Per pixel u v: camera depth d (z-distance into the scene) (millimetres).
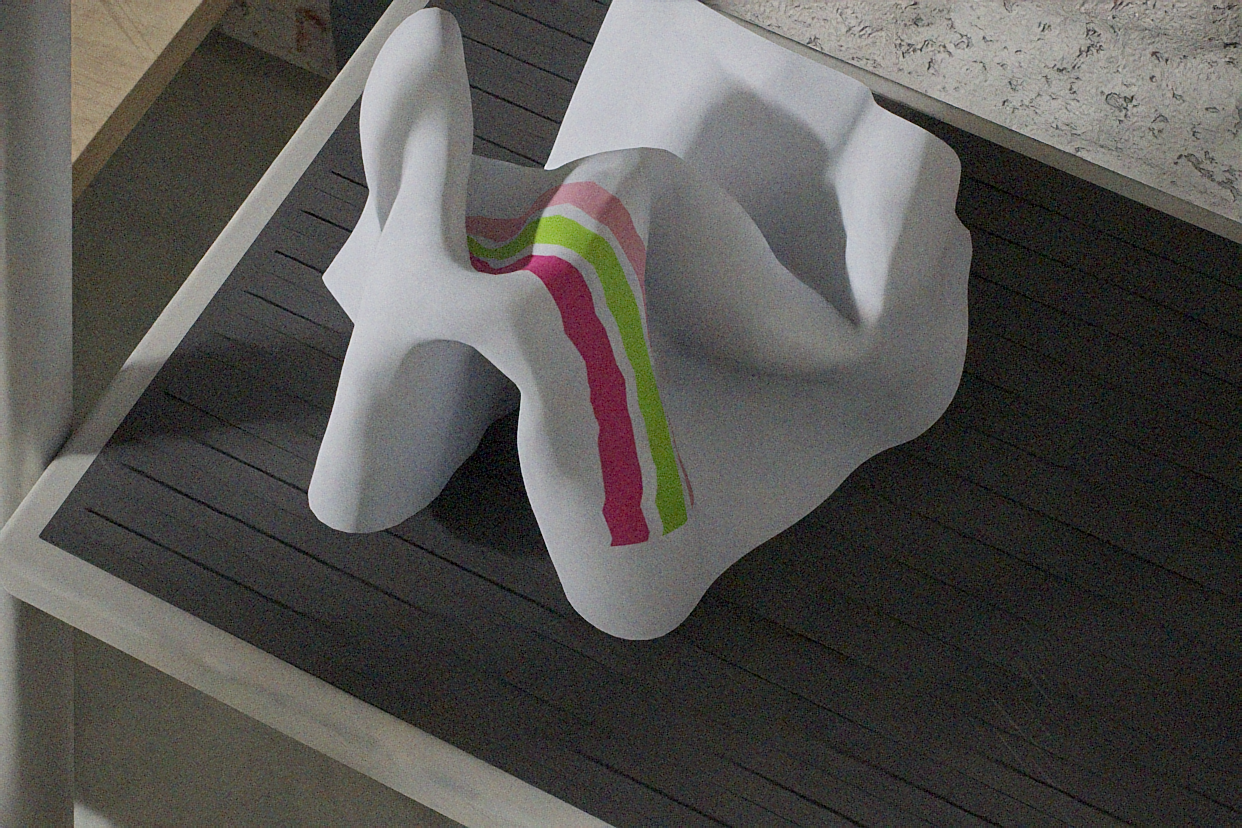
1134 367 452
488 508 431
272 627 416
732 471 422
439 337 362
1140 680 417
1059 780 406
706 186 400
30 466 437
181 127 1073
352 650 414
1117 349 454
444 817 899
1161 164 851
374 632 417
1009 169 477
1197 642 421
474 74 486
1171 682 416
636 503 390
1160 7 783
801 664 416
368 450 395
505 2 496
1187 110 822
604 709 410
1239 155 829
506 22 493
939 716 412
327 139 477
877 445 436
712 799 402
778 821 401
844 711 411
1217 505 436
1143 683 416
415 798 419
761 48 430
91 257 1033
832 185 416
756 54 430
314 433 439
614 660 415
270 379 444
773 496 424
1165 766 408
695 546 408
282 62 1095
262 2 1079
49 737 503
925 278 396
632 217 383
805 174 426
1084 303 459
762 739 408
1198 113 820
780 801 402
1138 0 787
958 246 431
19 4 359
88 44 792
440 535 428
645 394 381
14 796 515
